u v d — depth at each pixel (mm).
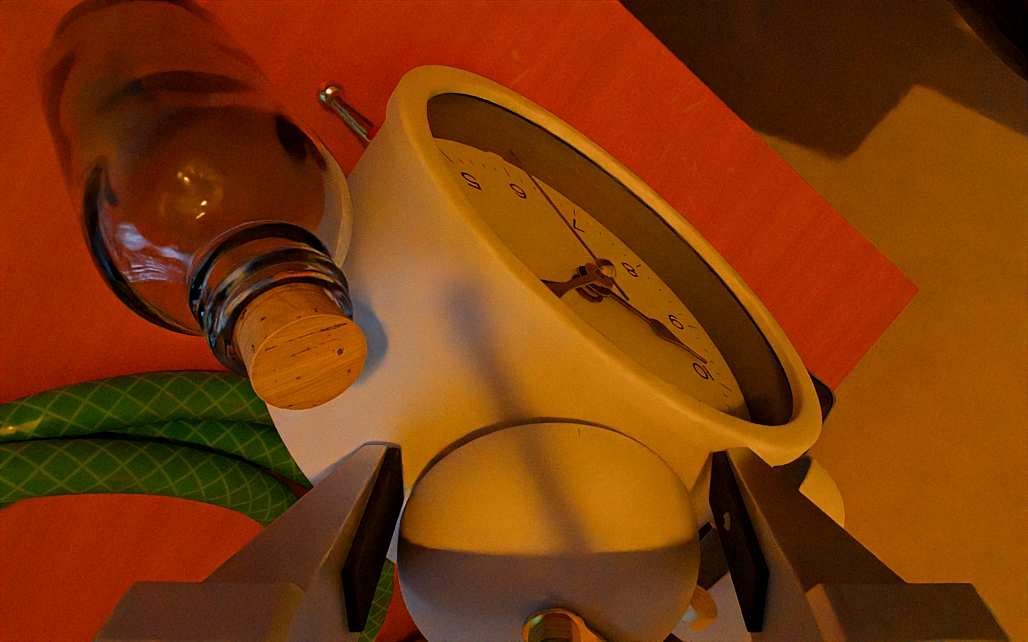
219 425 217
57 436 187
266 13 172
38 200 167
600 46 225
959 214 474
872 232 505
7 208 165
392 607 333
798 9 575
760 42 589
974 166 475
